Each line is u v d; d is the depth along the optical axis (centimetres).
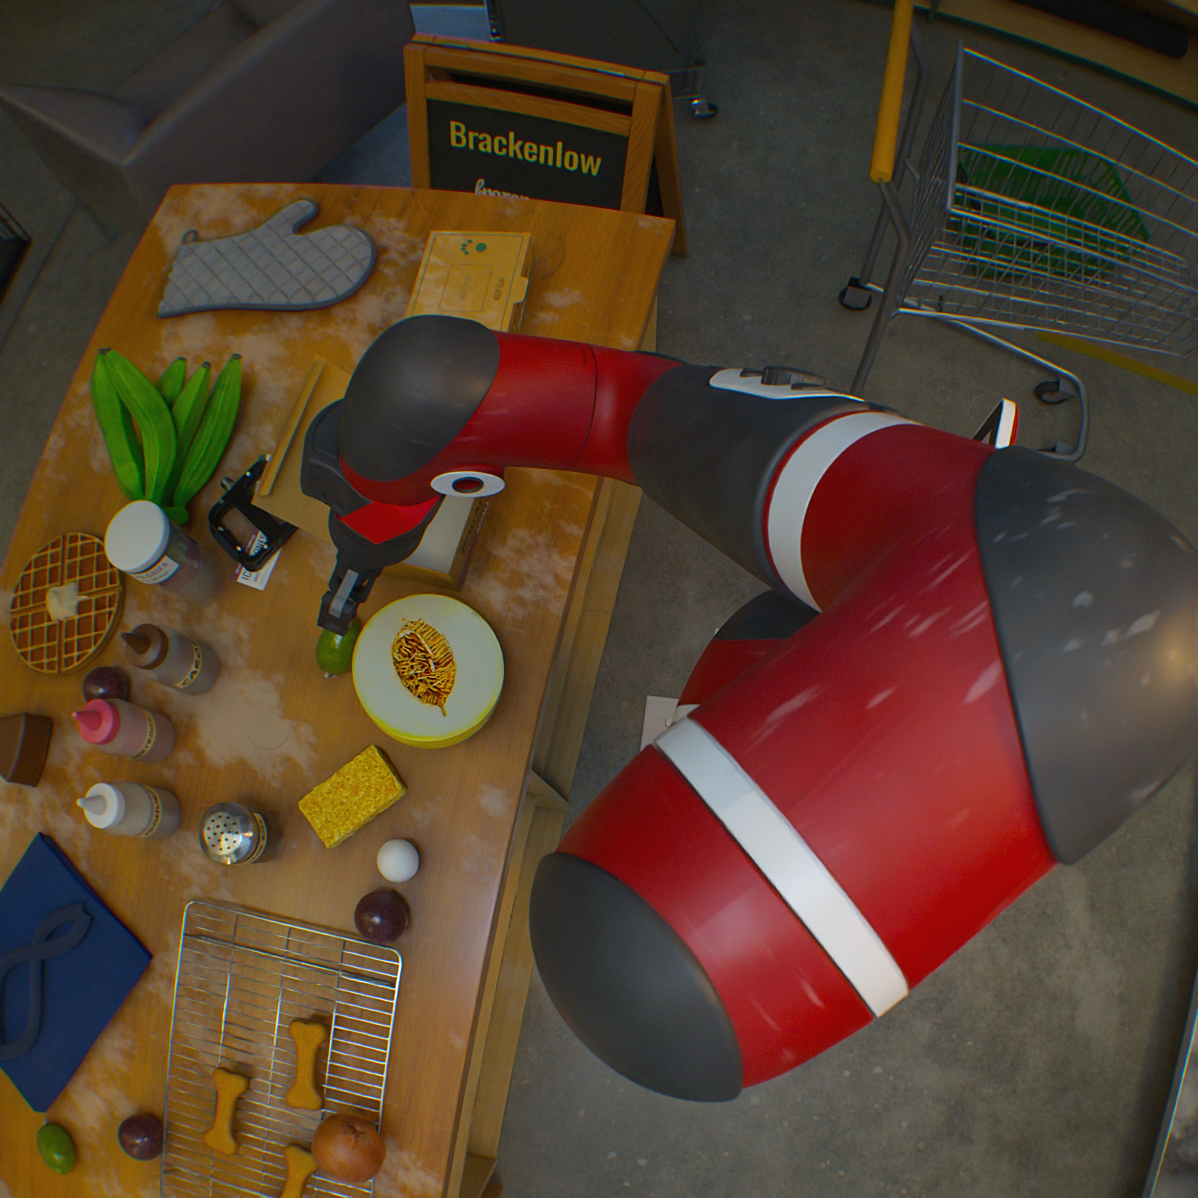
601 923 23.9
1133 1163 188.3
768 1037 24.6
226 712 98.4
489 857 98.7
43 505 99.3
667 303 202.5
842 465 34.0
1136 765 24.5
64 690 97.2
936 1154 186.2
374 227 105.8
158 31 206.3
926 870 23.9
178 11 207.6
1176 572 24.3
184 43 152.8
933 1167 185.8
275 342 103.3
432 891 97.9
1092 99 220.6
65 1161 87.4
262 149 149.8
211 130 134.6
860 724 24.1
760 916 23.4
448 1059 96.1
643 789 25.8
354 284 102.8
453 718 91.1
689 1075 25.0
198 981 95.0
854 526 32.1
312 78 144.3
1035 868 25.8
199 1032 94.3
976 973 190.8
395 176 202.8
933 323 206.3
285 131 150.9
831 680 25.0
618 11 163.7
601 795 27.9
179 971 92.2
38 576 97.2
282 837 96.9
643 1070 25.6
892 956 24.5
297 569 100.6
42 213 196.8
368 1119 94.7
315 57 140.1
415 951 97.1
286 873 97.0
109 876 95.4
